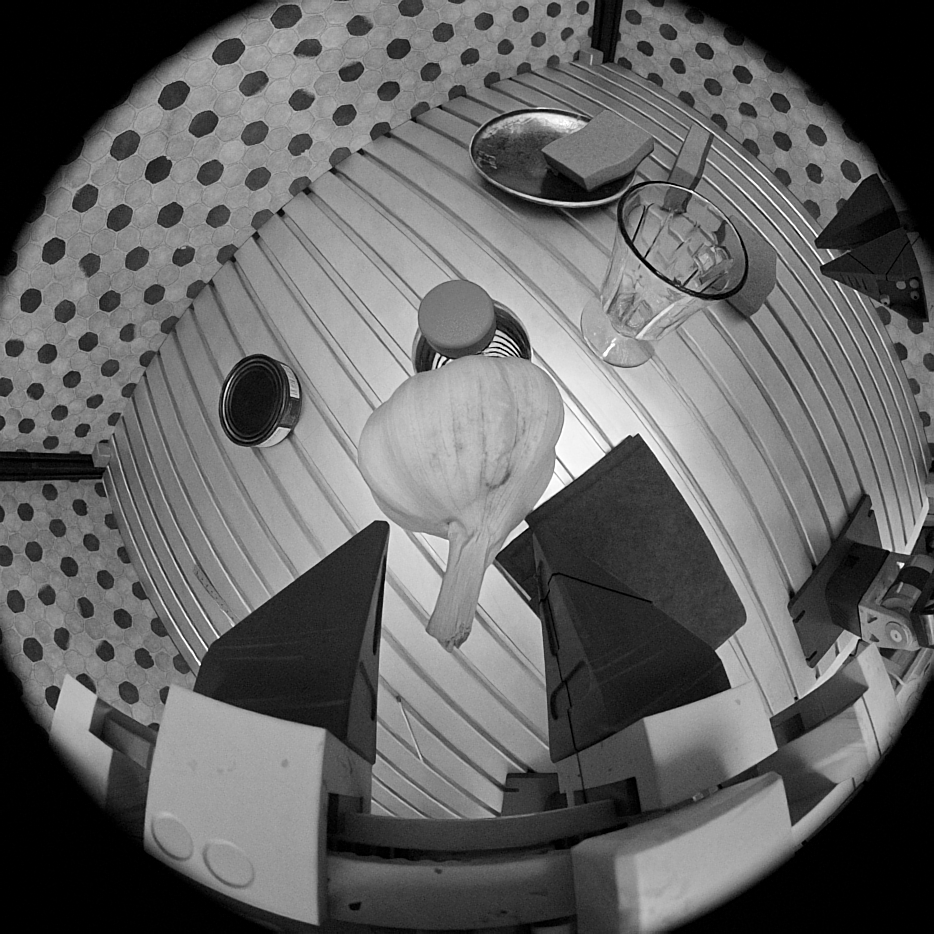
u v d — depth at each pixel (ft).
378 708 0.991
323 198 1.038
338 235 1.023
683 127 0.880
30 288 0.347
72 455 0.971
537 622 0.937
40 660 0.390
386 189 1.007
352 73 0.646
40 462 0.750
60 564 0.724
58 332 0.579
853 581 0.653
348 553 0.254
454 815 0.957
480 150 0.906
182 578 1.098
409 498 0.278
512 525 0.301
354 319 1.008
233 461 1.057
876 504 0.765
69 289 0.522
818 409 0.822
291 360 1.075
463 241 0.971
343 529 1.004
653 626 0.197
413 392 0.268
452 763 0.960
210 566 1.073
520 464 0.268
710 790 3.214
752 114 0.617
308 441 1.020
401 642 0.982
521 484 0.280
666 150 0.883
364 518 0.996
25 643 0.355
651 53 0.682
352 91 0.729
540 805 0.889
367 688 0.198
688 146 0.668
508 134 0.915
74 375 0.771
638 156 0.751
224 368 1.070
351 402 1.004
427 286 0.982
